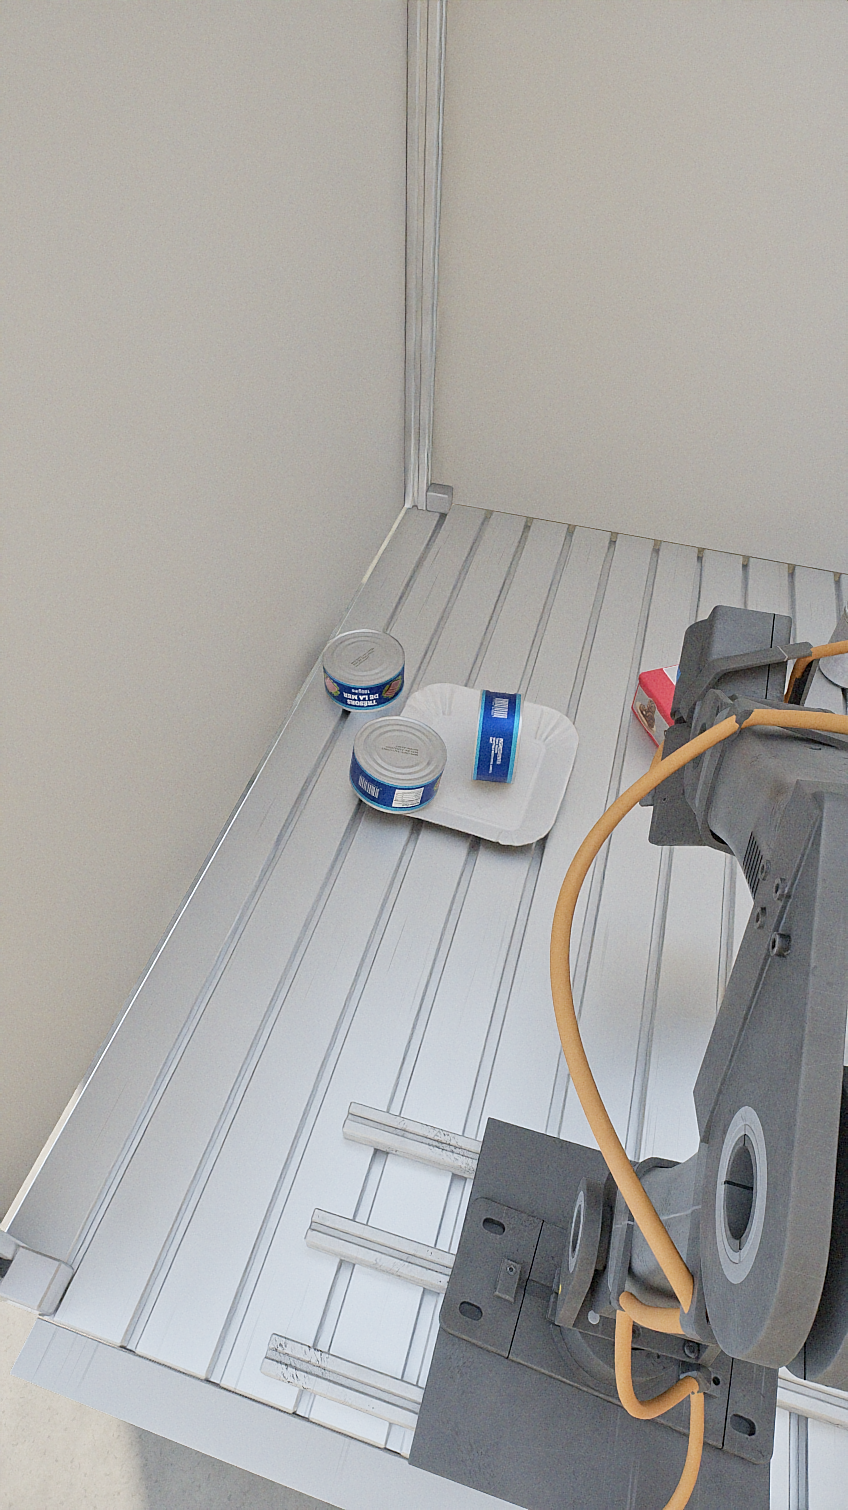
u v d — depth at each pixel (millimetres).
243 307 568
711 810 340
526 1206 523
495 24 738
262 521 679
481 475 1068
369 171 728
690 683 486
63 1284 505
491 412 1003
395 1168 560
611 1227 397
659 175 785
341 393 786
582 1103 257
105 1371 485
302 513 759
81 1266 518
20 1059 512
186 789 655
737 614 469
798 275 811
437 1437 446
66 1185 549
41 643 442
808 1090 164
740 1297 173
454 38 753
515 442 1022
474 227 862
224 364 561
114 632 507
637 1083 614
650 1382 450
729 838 301
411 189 826
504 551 1039
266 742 804
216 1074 600
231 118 501
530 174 814
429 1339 497
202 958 661
